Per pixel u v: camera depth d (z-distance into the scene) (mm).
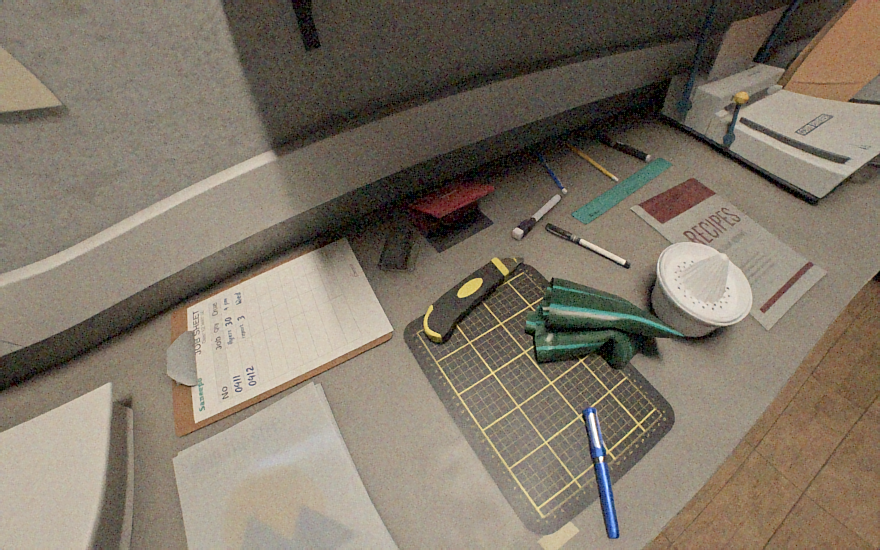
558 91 596
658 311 413
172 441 360
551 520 286
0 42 241
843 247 456
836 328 1213
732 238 491
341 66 417
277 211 475
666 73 727
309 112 438
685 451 309
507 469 324
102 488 279
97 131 306
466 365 404
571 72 579
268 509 308
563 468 317
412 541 288
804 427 989
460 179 648
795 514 845
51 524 261
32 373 433
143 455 347
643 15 606
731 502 883
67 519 262
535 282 474
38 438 315
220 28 313
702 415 330
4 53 243
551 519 287
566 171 640
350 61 418
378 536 290
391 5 392
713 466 293
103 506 279
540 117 620
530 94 569
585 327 364
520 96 561
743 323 395
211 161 408
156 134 346
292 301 488
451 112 515
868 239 462
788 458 936
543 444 336
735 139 607
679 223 524
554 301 376
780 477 905
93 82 279
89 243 356
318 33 374
